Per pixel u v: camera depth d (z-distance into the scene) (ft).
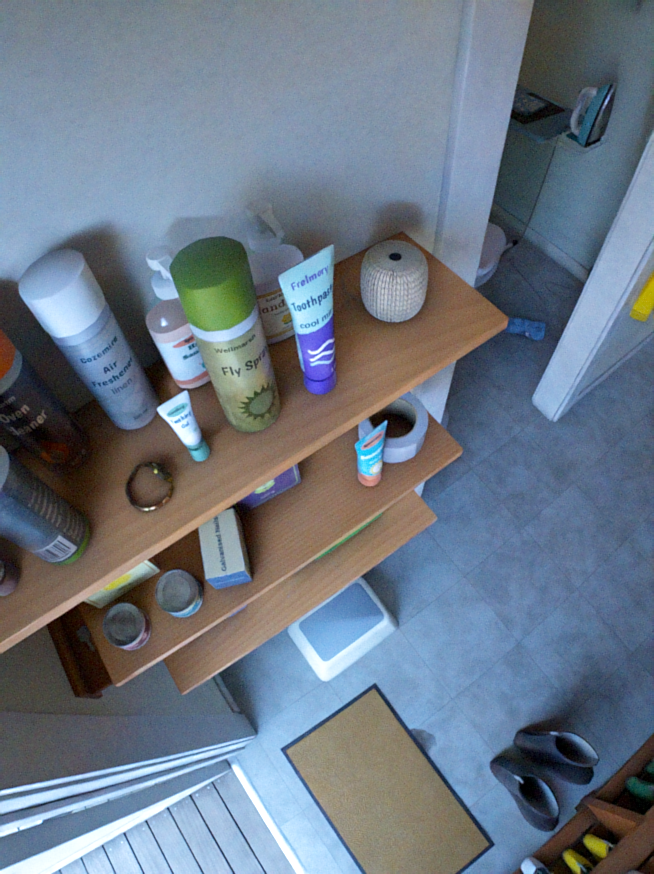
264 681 5.704
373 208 1.941
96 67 1.014
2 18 0.833
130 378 1.505
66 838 2.046
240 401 1.483
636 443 6.933
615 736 5.054
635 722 5.103
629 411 7.212
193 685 3.167
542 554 6.243
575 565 6.128
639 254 4.470
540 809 3.959
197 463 1.619
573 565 6.131
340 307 1.916
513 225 9.341
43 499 1.243
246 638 3.316
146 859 4.718
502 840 4.638
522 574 6.137
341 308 1.913
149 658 2.292
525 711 5.310
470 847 4.614
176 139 1.273
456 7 1.418
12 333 1.387
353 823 4.830
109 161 1.206
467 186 2.076
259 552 2.541
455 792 4.928
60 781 1.677
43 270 1.179
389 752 5.193
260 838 4.812
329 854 4.698
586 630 5.705
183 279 1.108
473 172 2.027
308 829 4.842
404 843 4.690
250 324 1.261
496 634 5.794
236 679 5.728
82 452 1.609
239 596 2.432
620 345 6.701
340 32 1.289
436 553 6.369
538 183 8.257
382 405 1.728
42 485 1.263
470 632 5.835
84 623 2.591
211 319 1.179
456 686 5.530
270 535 2.583
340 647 5.403
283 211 1.696
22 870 2.107
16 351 1.277
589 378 6.887
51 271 1.173
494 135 1.919
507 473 6.852
